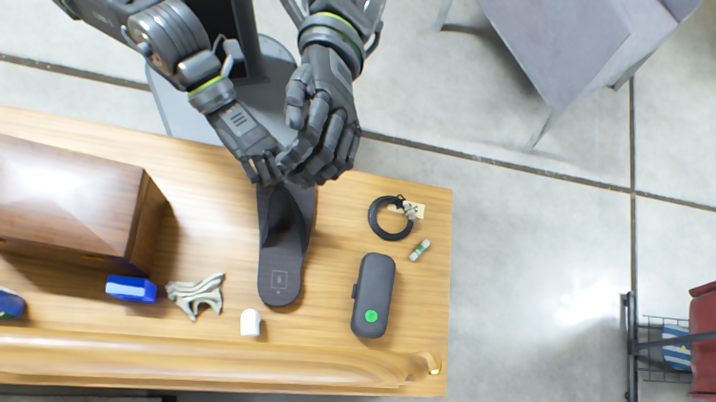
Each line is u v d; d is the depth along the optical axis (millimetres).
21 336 213
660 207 2242
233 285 803
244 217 819
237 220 815
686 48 2408
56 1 638
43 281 714
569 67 1559
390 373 278
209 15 1154
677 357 2053
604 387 2034
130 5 560
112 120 1507
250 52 1315
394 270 853
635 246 2176
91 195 651
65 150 646
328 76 402
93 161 656
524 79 2054
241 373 243
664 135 2297
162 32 552
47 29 1472
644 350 2126
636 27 1677
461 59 1958
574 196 2081
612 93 2213
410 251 915
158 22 551
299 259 825
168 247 775
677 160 2310
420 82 1884
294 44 1728
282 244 819
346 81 428
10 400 742
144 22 543
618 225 2147
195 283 777
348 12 433
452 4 1970
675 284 2226
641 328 2133
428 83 1896
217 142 1375
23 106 1431
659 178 2259
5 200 618
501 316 1901
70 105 1472
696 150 2360
